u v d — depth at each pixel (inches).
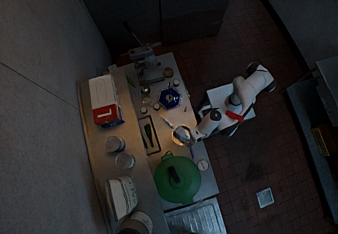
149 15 84.15
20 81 20.86
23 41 22.98
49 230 18.19
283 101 98.81
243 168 90.88
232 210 85.98
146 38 100.88
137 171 36.89
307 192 85.99
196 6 82.02
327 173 80.24
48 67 29.20
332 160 80.09
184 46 108.54
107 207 35.22
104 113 34.88
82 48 51.62
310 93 91.00
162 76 65.18
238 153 92.82
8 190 14.80
